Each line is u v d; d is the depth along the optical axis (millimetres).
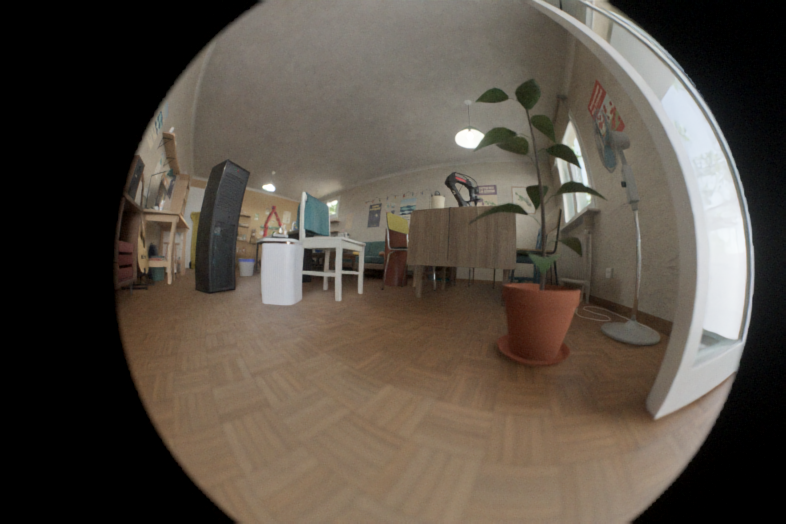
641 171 493
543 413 238
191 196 1357
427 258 1416
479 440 200
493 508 73
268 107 1127
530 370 408
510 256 1180
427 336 678
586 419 181
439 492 107
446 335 697
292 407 205
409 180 3818
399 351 532
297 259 956
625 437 90
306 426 176
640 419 101
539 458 138
